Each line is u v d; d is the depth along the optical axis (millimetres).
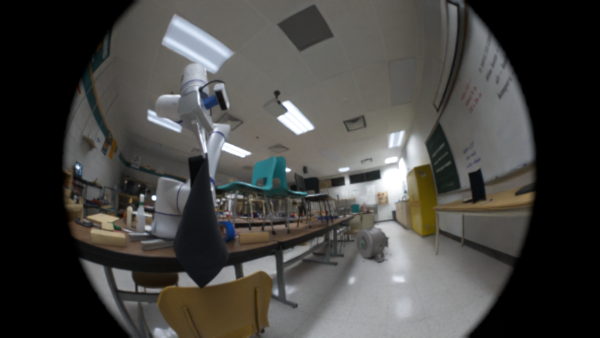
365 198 6212
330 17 818
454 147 1063
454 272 417
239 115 2548
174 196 426
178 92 1531
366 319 474
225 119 2608
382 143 3873
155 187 3436
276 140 3687
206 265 162
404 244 1859
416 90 1640
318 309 720
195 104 218
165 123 2169
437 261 795
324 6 678
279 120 2834
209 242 188
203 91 263
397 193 5352
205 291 164
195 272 141
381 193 5800
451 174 1245
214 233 208
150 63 698
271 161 1303
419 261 1032
